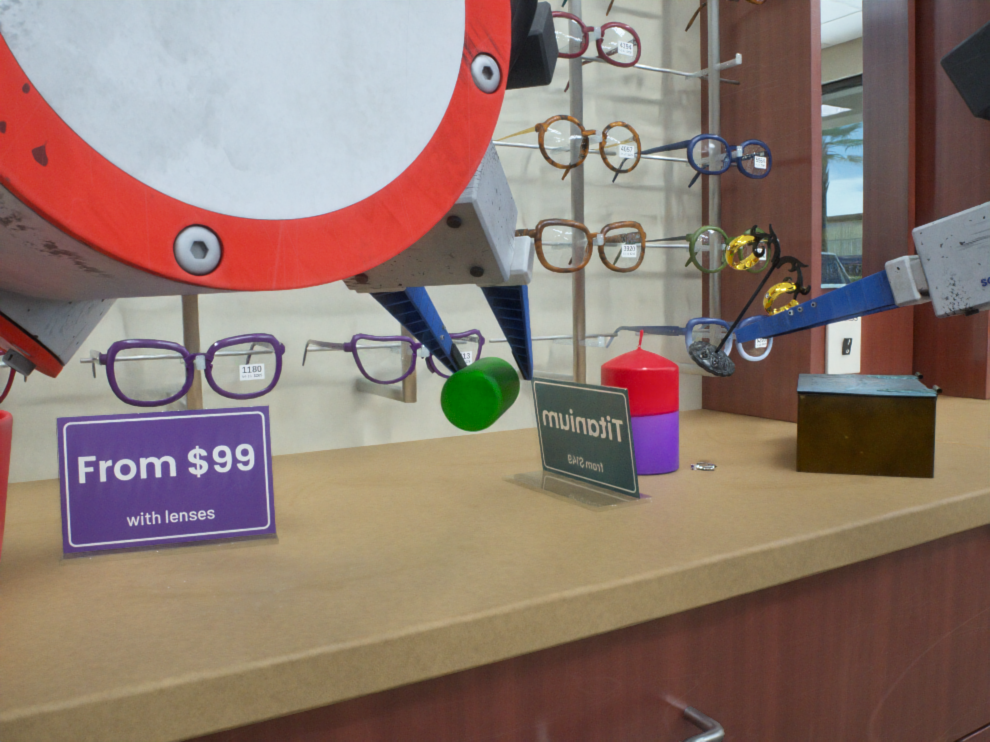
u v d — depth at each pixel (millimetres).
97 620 398
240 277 97
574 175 826
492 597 425
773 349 994
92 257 94
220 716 345
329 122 103
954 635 662
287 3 99
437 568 473
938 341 1194
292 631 384
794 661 563
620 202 1020
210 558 496
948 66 319
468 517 582
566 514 585
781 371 985
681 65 1055
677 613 506
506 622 413
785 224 966
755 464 741
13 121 81
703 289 1093
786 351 977
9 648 363
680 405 1090
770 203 984
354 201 106
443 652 397
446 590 436
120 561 491
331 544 522
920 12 1182
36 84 82
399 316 433
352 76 105
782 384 985
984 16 1099
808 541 523
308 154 102
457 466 760
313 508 614
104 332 743
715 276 927
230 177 95
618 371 706
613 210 1016
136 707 328
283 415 830
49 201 83
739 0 1004
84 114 85
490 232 340
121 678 335
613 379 711
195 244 94
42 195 83
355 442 870
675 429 716
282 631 384
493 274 362
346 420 863
